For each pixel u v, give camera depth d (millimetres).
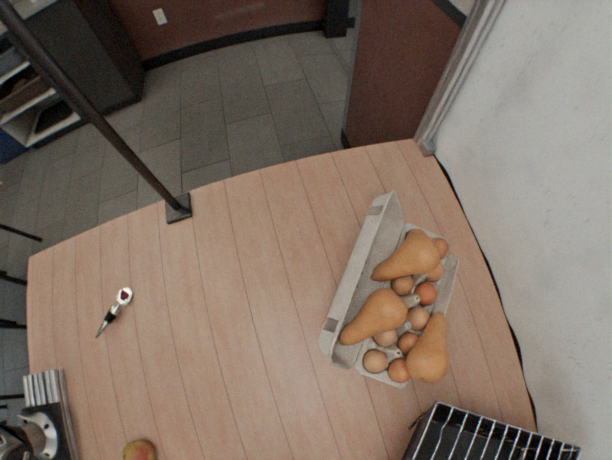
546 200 325
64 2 755
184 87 1623
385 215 480
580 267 293
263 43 1755
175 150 1466
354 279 377
